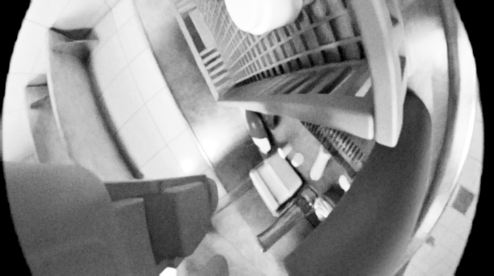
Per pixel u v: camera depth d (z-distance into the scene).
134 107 0.515
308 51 0.147
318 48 0.130
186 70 0.551
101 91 0.431
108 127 0.477
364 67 0.079
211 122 0.629
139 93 0.512
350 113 0.051
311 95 0.088
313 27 0.119
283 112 0.109
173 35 0.498
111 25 0.373
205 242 0.531
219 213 0.649
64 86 0.198
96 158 0.334
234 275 0.357
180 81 0.552
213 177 0.699
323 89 0.093
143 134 0.551
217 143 0.656
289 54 0.196
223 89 0.619
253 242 0.436
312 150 0.272
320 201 0.255
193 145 0.639
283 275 0.293
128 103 0.500
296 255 0.051
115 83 0.456
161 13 0.451
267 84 0.236
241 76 0.401
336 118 0.060
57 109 0.160
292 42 0.169
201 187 0.054
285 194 0.377
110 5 0.320
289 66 0.201
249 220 0.528
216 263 0.081
